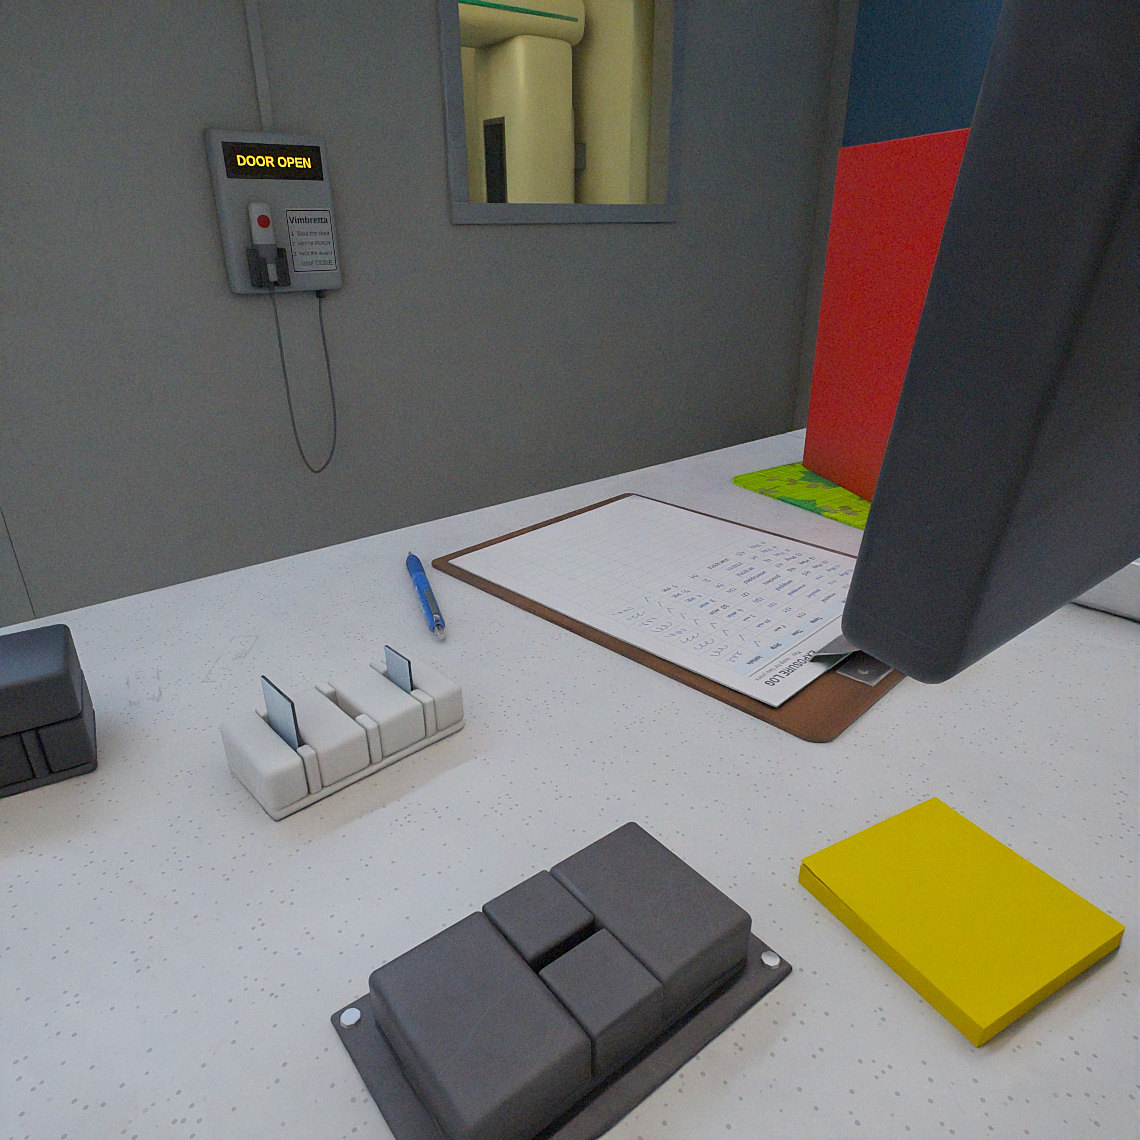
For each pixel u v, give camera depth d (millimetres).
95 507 1408
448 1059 214
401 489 1776
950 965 256
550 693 423
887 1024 247
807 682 421
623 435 2145
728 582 540
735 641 464
